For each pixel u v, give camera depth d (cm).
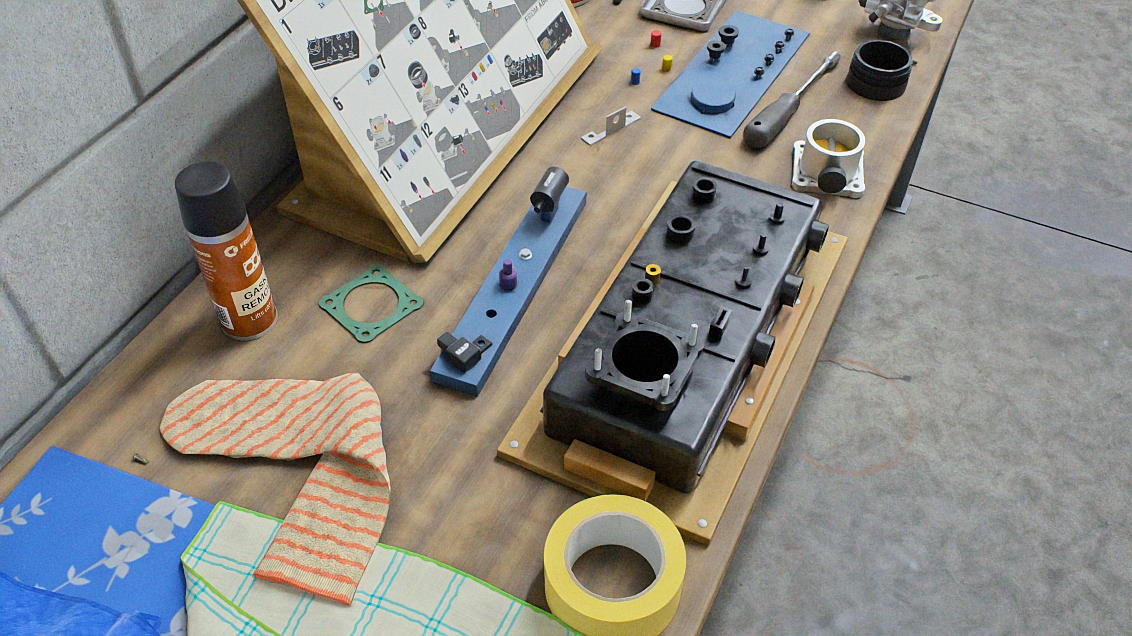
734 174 110.9
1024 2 310.3
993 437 206.4
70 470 95.2
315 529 90.4
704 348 94.6
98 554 89.6
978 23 302.7
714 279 100.7
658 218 106.3
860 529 192.5
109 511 92.4
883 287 233.0
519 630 85.5
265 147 118.5
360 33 107.0
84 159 94.8
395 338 106.2
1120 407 211.6
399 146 110.7
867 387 214.3
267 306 104.8
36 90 87.3
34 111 87.9
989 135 268.8
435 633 85.2
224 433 97.2
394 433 98.4
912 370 217.4
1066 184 256.5
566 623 84.5
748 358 95.5
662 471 91.5
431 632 85.2
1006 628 180.0
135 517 92.0
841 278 112.4
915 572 186.9
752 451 97.5
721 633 178.9
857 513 194.7
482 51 121.3
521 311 107.2
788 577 186.0
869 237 117.2
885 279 234.6
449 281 111.5
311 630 85.1
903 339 223.0
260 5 97.6
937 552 189.5
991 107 276.6
